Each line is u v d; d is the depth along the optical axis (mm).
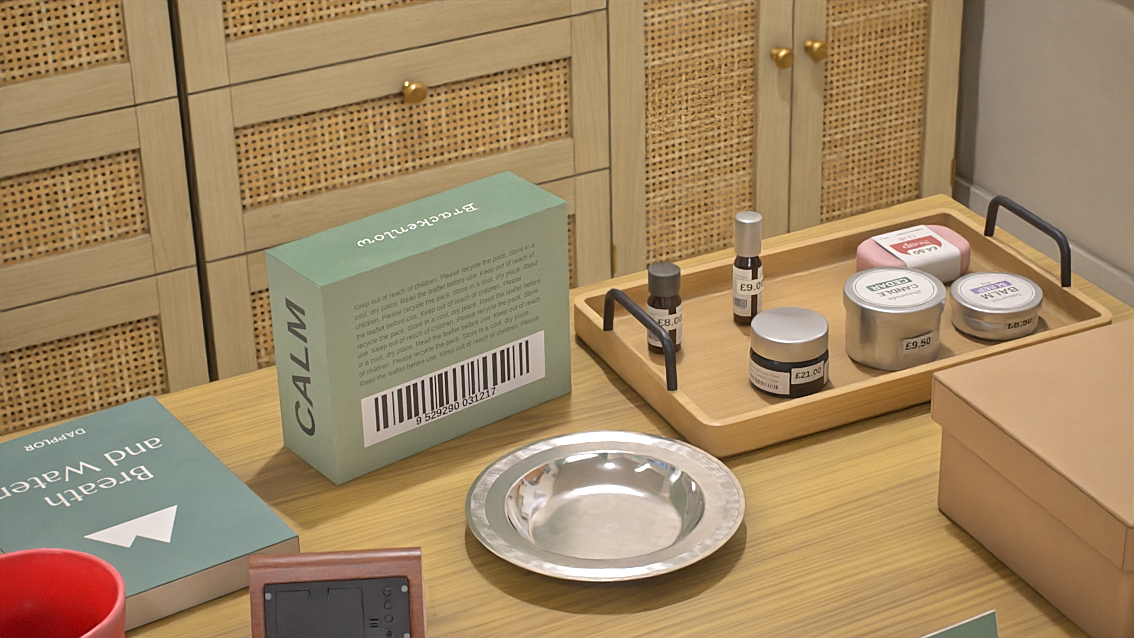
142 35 2772
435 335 1534
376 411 1526
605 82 3119
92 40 2754
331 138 2964
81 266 2860
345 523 1488
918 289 1638
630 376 1627
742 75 3235
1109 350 1465
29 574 1294
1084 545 1339
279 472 1546
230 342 3007
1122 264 3358
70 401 2940
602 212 3206
